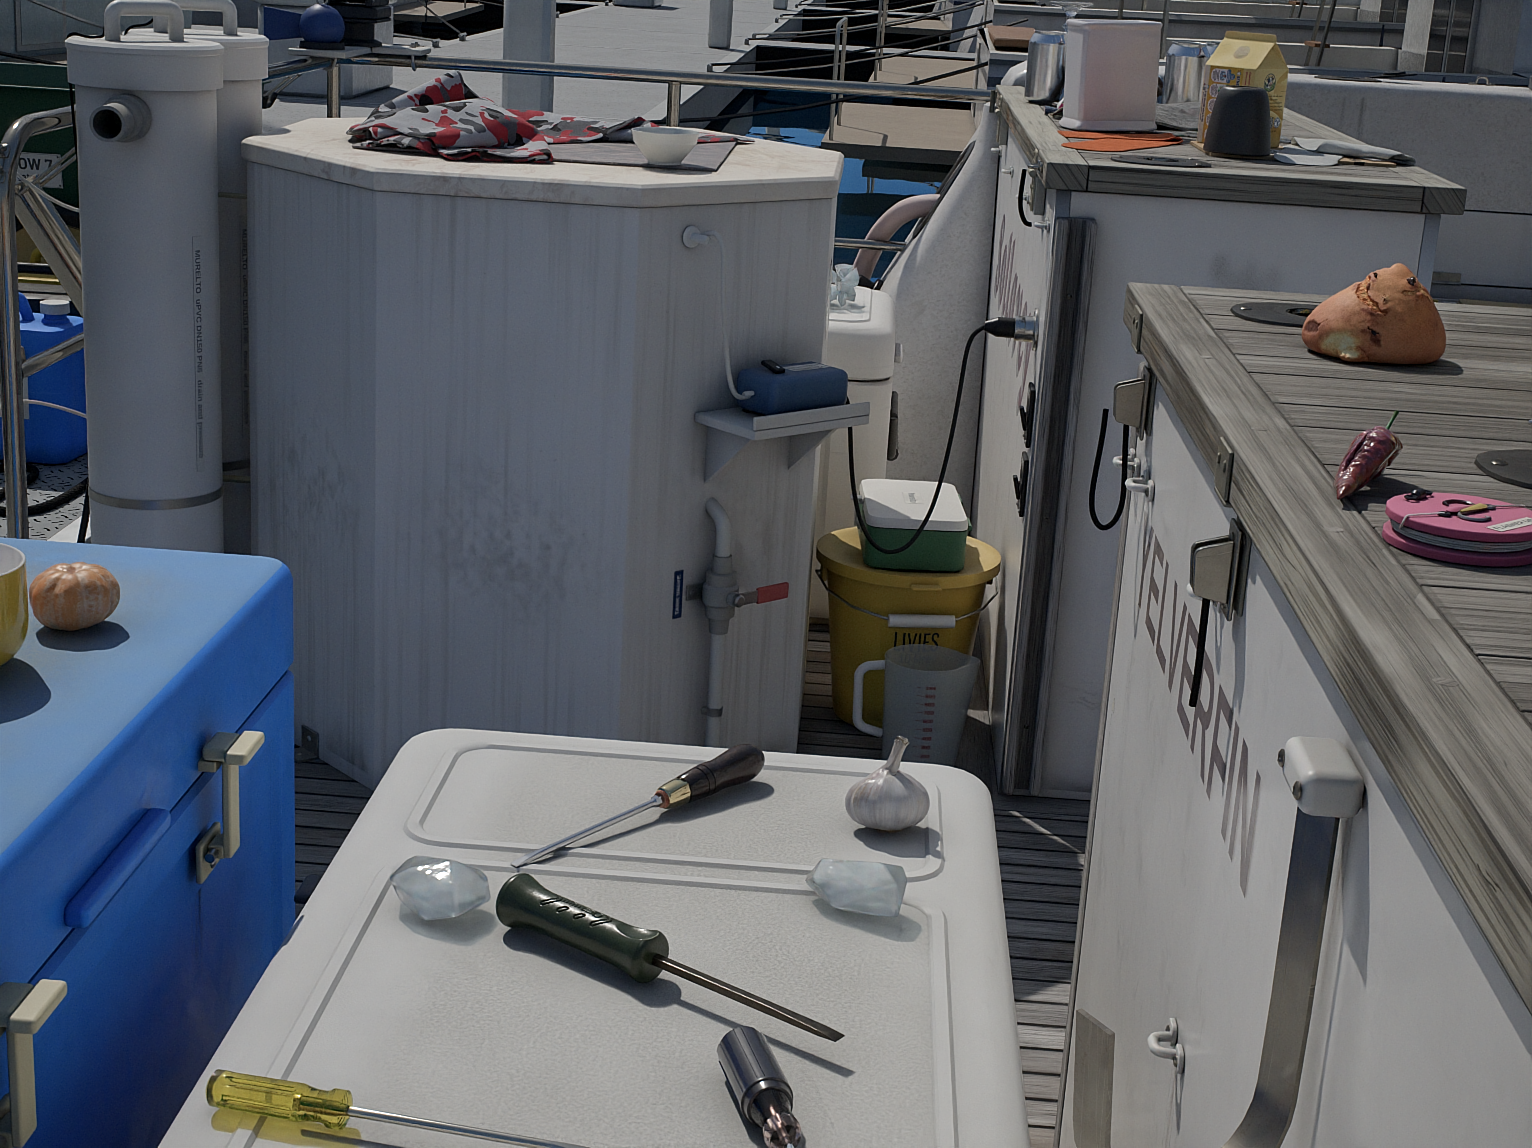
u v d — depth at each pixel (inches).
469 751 68.23
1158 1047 49.70
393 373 100.39
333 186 100.73
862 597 115.77
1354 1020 33.86
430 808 63.68
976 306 152.88
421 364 100.18
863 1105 48.99
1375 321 54.58
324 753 109.72
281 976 53.38
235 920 62.83
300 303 104.66
